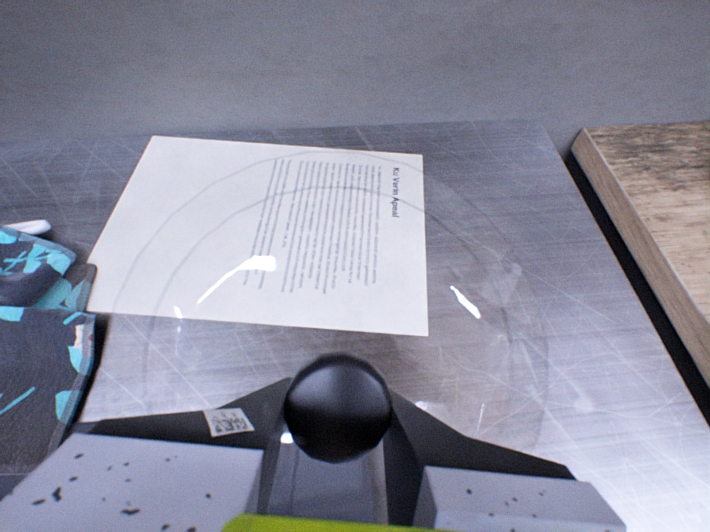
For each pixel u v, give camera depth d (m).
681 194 0.330
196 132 0.334
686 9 0.289
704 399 0.277
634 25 0.295
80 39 0.261
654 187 0.334
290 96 0.315
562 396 0.224
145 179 0.303
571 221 0.295
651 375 0.233
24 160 0.310
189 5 0.251
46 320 0.220
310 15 0.264
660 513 0.195
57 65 0.274
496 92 0.333
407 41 0.287
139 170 0.308
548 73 0.323
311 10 0.261
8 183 0.297
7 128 0.311
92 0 0.242
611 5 0.280
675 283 0.288
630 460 0.207
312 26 0.270
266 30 0.269
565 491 0.078
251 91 0.307
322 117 0.335
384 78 0.310
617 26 0.294
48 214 0.282
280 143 0.330
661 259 0.299
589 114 0.365
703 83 0.349
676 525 0.192
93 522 0.057
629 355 0.239
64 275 0.252
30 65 0.272
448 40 0.289
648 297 0.318
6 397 0.210
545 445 0.210
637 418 0.219
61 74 0.279
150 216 0.284
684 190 0.333
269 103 0.318
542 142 0.342
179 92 0.301
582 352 0.239
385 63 0.299
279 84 0.305
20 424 0.202
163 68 0.284
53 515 0.057
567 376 0.231
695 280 0.284
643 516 0.194
